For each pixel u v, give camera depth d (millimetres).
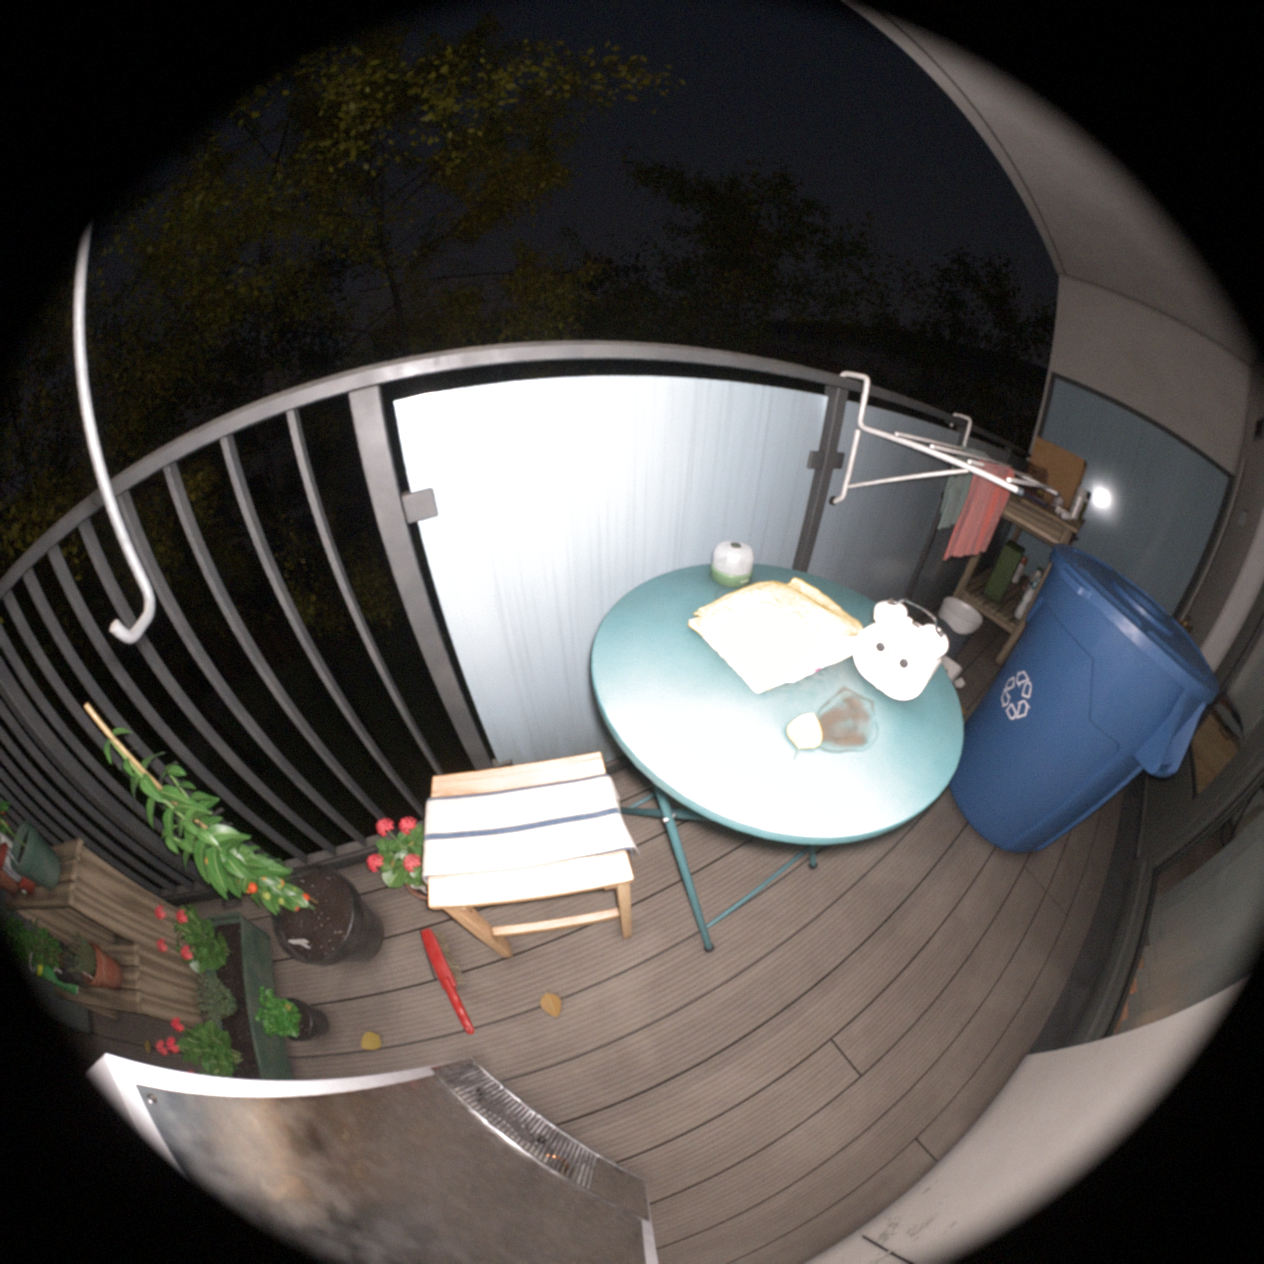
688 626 593
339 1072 405
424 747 745
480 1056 539
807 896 868
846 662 536
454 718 732
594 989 699
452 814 597
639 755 414
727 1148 375
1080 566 615
